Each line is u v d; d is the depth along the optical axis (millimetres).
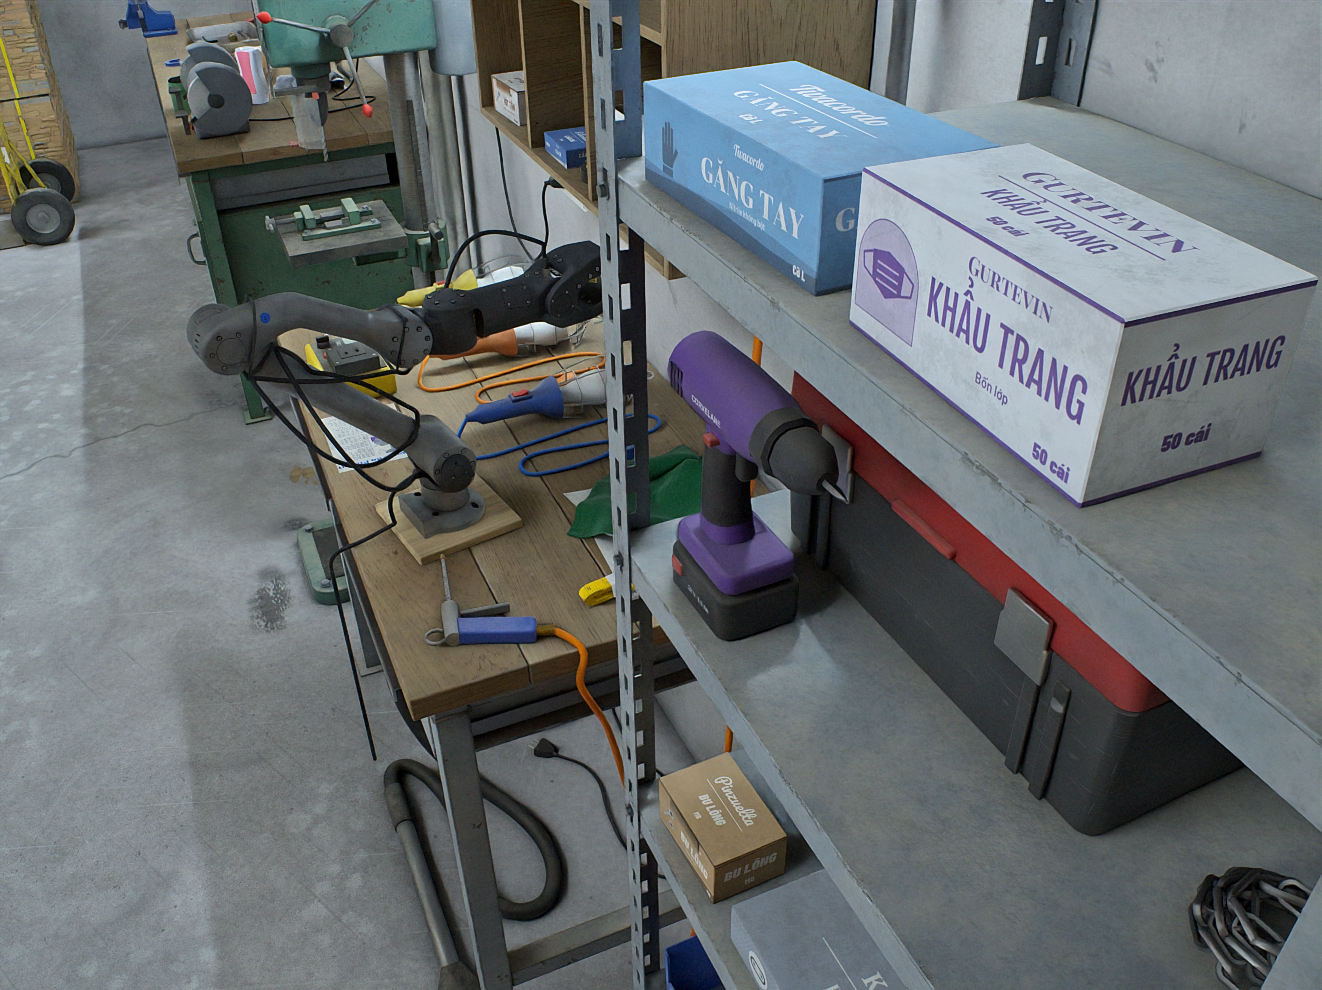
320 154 3205
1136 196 512
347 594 2786
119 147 5936
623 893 2091
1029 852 722
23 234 4718
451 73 2345
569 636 1405
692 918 1090
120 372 3821
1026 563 470
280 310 1314
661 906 1849
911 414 524
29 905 2073
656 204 747
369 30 2221
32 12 5024
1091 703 677
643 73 1339
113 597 2823
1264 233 697
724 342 853
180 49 4127
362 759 2371
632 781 1167
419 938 2016
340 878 2123
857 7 1147
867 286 569
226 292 3295
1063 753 719
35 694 2538
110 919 2049
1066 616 680
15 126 4962
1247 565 423
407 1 2222
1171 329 419
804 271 627
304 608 2781
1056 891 697
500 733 1548
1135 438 444
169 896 2091
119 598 2820
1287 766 365
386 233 2424
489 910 1644
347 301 3511
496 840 2194
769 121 670
